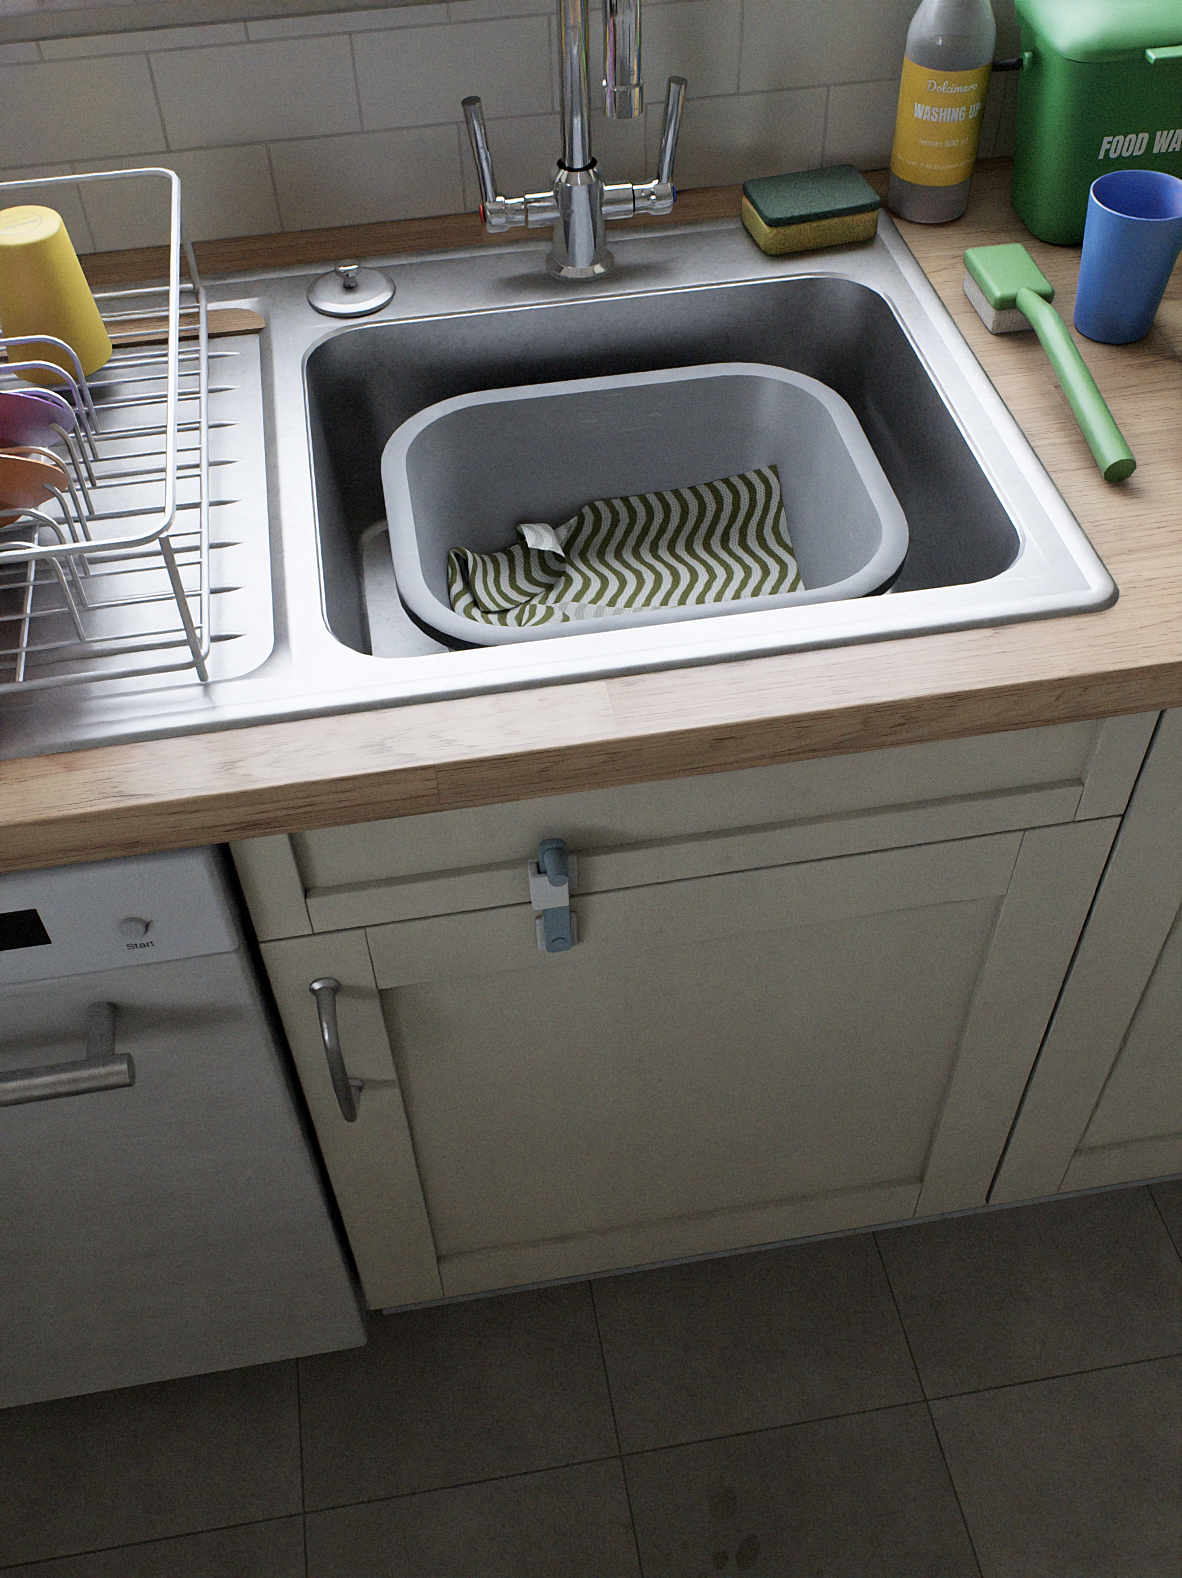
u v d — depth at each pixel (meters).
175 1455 1.495
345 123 1.195
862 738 0.893
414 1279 1.397
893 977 1.174
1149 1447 1.476
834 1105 1.305
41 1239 1.208
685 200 1.271
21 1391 1.401
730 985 1.145
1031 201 1.202
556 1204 1.353
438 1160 1.263
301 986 1.045
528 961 1.068
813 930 1.110
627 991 1.128
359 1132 1.196
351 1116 1.097
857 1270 1.603
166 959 0.972
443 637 0.988
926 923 1.128
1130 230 1.039
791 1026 1.201
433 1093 1.187
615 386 1.163
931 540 1.117
